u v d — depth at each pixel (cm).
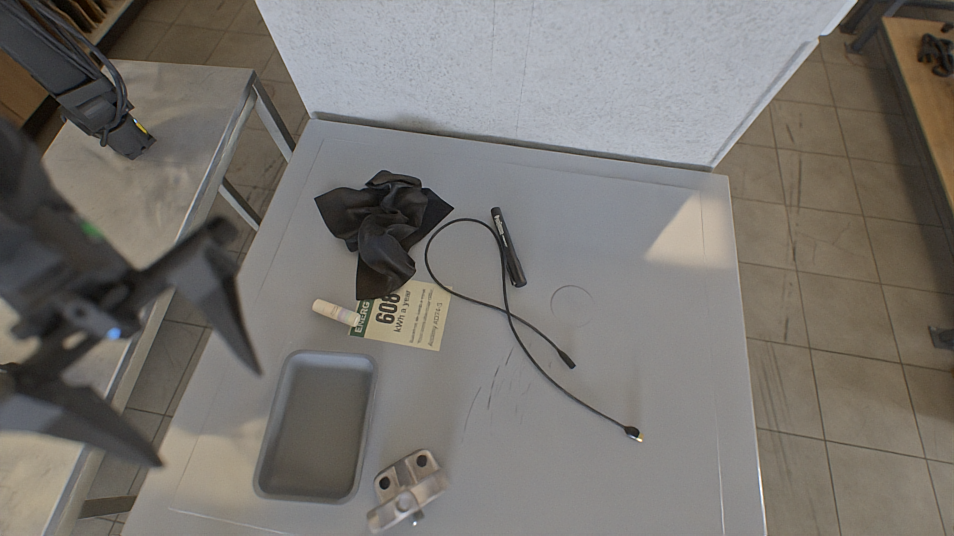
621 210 69.0
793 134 203.6
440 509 50.7
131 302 24.5
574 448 53.6
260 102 86.0
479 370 57.8
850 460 142.1
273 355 58.7
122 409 58.5
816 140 202.0
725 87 59.2
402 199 66.9
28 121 199.2
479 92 68.0
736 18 50.6
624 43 56.1
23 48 52.0
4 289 21.2
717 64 56.3
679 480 52.1
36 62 53.8
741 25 51.3
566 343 59.5
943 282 170.2
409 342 59.5
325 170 72.5
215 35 234.3
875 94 215.0
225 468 52.6
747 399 56.4
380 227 65.6
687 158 72.8
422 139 75.7
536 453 53.4
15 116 188.9
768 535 132.9
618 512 50.6
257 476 49.6
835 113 209.4
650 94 62.5
